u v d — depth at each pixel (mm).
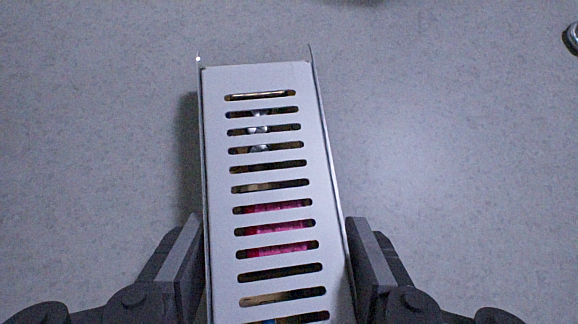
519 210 144
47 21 157
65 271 122
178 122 145
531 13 183
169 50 157
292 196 104
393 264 94
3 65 148
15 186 131
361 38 168
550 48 175
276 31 166
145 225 130
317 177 106
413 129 153
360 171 144
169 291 79
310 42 165
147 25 161
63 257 124
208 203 101
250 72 117
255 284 94
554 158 154
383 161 147
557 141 157
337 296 95
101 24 159
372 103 156
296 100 115
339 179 142
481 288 132
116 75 151
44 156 136
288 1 172
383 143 150
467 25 176
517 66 170
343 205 139
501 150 153
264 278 122
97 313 73
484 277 134
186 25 163
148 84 150
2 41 152
